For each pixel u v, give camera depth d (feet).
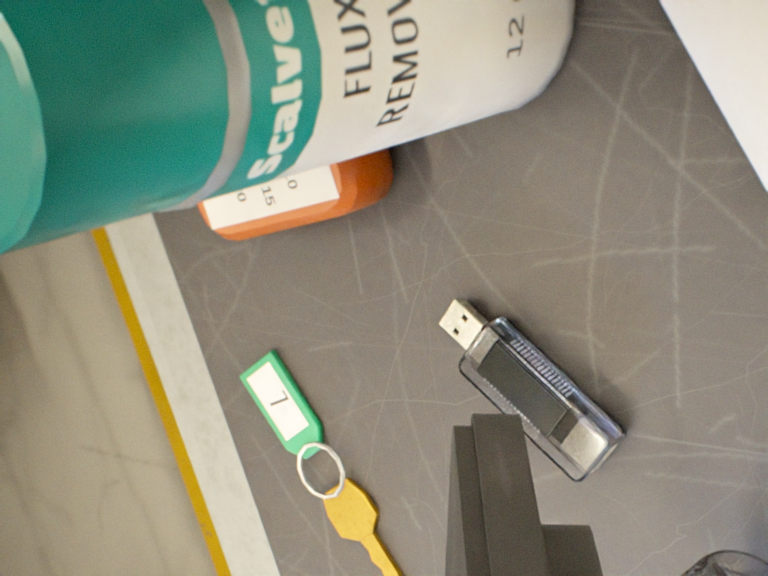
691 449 1.532
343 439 1.802
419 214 1.610
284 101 1.098
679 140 1.410
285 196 1.592
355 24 1.149
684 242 1.447
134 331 6.496
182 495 6.747
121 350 6.595
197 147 1.047
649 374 1.525
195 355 1.890
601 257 1.504
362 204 1.582
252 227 1.636
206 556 6.819
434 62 1.243
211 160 1.069
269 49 1.072
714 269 1.440
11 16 0.908
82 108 0.944
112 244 2.003
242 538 1.975
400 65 1.205
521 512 0.438
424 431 1.725
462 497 0.453
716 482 1.530
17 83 0.912
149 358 6.510
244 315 1.814
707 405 1.501
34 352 6.928
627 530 1.617
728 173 1.395
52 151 0.933
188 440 2.070
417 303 1.658
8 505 7.500
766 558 1.532
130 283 2.012
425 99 1.262
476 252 1.587
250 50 1.057
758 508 1.515
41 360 6.923
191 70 1.015
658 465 1.562
